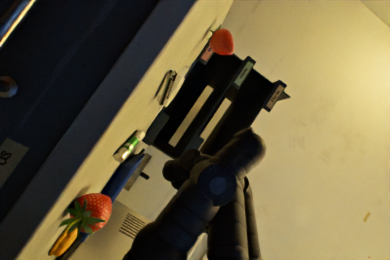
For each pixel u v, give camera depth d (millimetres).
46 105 160
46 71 160
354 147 875
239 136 87
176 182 141
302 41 832
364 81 874
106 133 151
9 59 156
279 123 827
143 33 152
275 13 814
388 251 909
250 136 85
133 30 168
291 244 846
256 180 820
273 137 825
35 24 158
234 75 410
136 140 251
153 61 153
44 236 172
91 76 164
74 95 163
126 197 754
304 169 846
